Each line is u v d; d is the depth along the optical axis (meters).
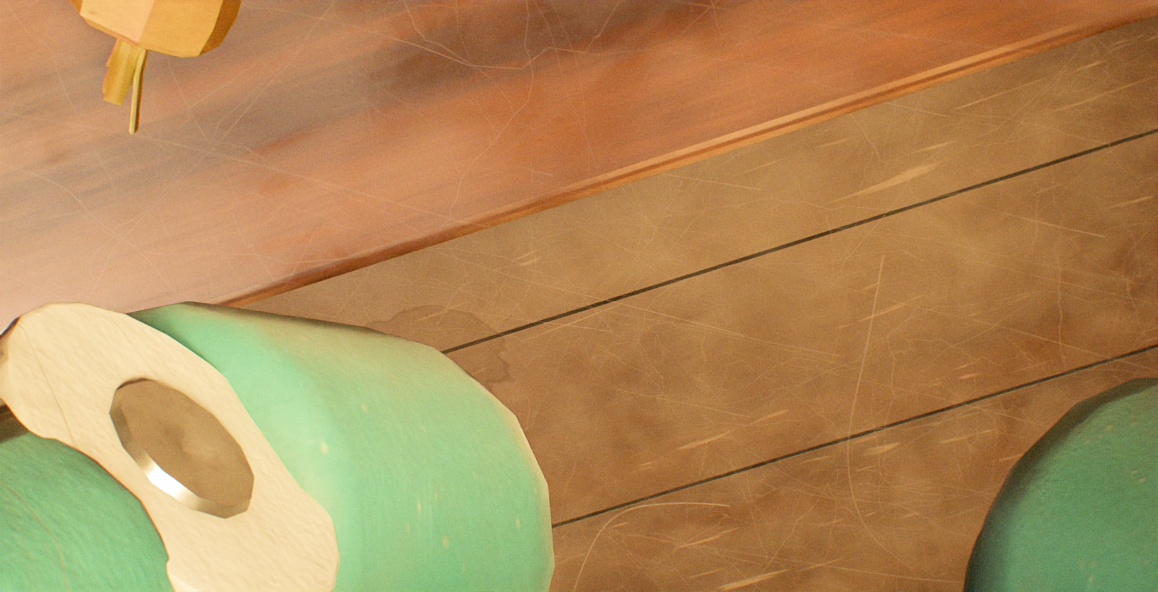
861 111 1.324
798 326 1.376
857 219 1.349
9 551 0.087
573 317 1.375
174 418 0.102
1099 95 1.319
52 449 0.095
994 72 1.314
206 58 0.519
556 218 1.352
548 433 1.405
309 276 0.540
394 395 0.114
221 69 0.520
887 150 1.333
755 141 0.526
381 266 1.364
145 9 0.481
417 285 1.369
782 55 0.517
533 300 1.372
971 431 1.401
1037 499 0.122
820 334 1.378
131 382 0.103
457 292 1.370
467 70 0.519
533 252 1.360
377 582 0.108
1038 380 1.387
